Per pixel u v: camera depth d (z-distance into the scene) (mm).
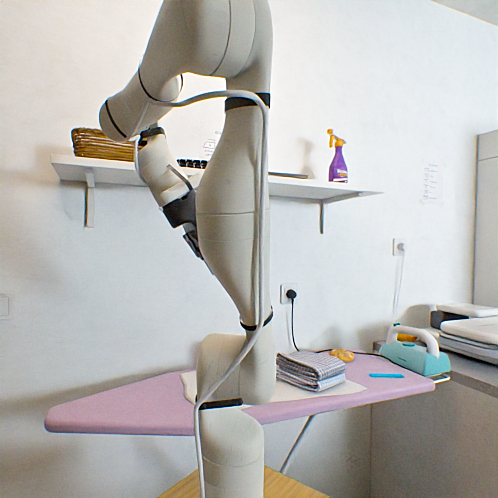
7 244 1065
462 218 1820
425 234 1724
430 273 1745
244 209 389
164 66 389
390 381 1087
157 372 1248
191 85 1264
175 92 490
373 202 1595
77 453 1157
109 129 603
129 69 1183
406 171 1665
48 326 1114
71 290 1136
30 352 1097
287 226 1430
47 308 1111
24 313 1088
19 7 1059
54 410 868
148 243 1223
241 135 392
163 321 1251
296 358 1087
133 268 1207
